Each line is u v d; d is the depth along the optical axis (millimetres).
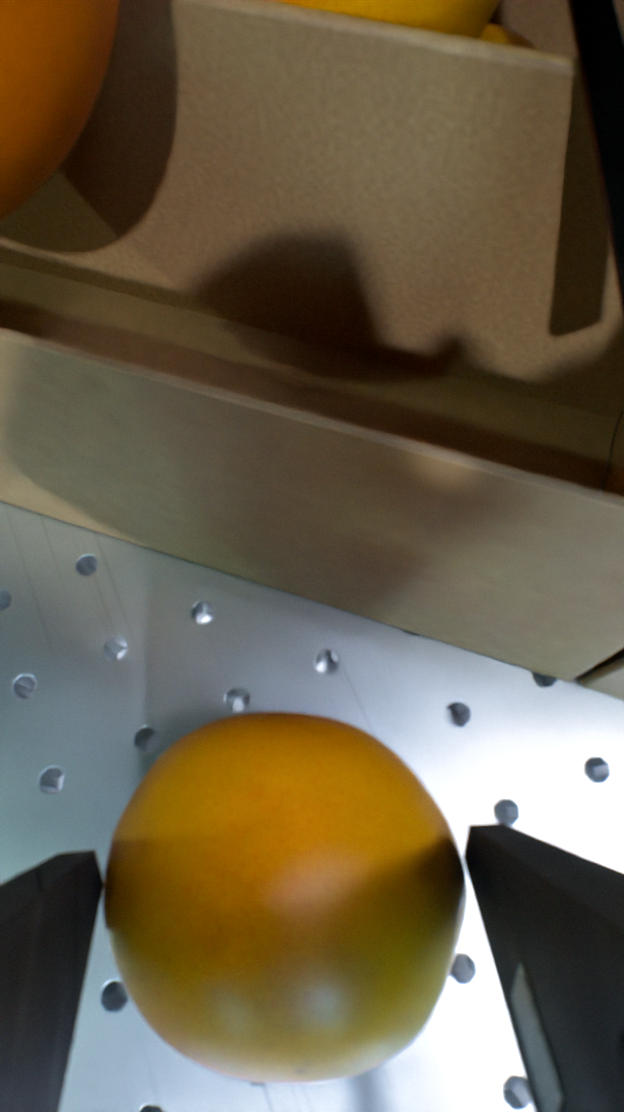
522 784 175
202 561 192
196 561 194
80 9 98
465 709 185
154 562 198
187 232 192
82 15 98
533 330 184
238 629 190
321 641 189
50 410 131
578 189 144
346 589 172
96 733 183
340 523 135
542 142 137
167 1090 156
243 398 105
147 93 155
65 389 121
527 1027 105
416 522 123
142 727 183
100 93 159
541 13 189
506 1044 157
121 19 141
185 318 223
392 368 215
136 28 142
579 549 112
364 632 189
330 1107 154
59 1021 107
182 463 134
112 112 163
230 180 170
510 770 176
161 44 144
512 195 150
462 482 105
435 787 175
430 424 208
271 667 187
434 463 102
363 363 216
